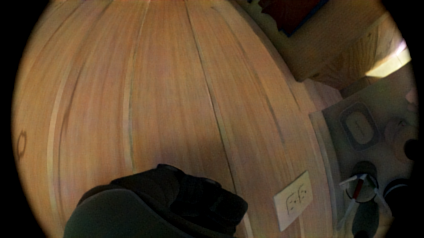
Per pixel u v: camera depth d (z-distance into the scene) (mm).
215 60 214
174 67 175
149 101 142
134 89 139
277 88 259
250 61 259
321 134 247
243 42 286
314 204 183
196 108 163
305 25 236
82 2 146
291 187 167
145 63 159
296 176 188
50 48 87
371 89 155
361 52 231
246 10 426
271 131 201
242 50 272
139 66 153
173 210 52
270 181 164
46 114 73
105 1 177
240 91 206
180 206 54
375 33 131
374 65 339
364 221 104
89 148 94
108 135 109
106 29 151
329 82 474
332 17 162
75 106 98
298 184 175
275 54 339
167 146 132
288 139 212
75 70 108
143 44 170
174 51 187
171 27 211
